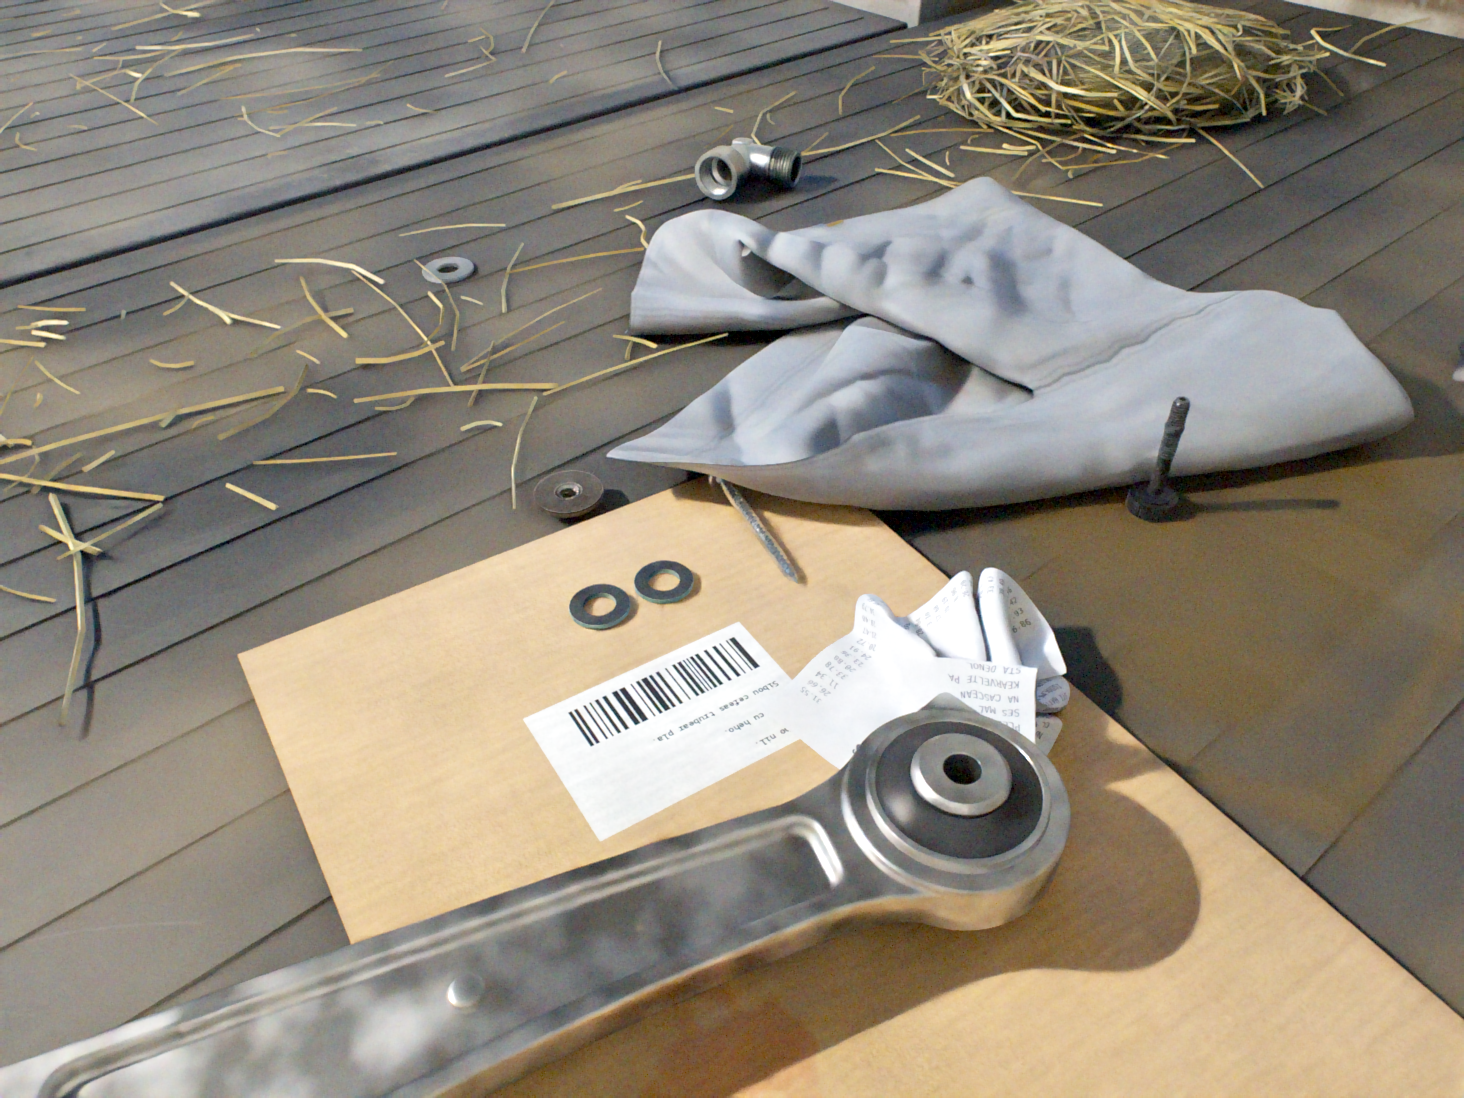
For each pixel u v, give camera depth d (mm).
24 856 295
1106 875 280
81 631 354
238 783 311
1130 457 396
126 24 882
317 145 687
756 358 478
